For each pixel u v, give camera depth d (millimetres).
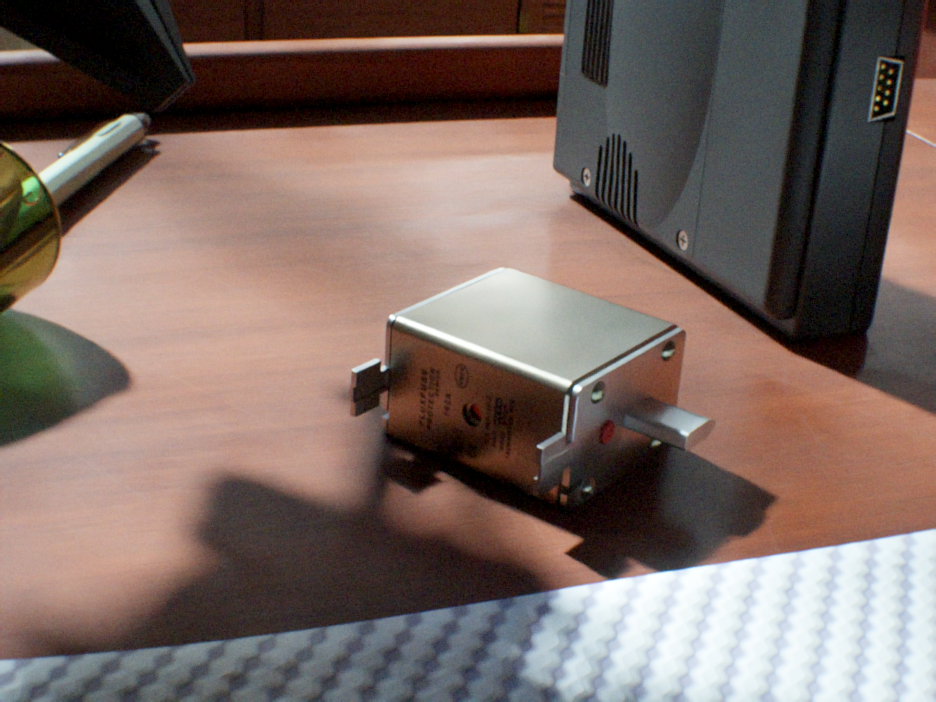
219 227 452
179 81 305
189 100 552
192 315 393
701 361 389
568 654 266
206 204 470
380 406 353
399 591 284
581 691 256
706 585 289
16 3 303
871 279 405
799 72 374
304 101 569
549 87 602
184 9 2909
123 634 265
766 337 406
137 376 358
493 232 464
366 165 515
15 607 269
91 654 255
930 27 712
